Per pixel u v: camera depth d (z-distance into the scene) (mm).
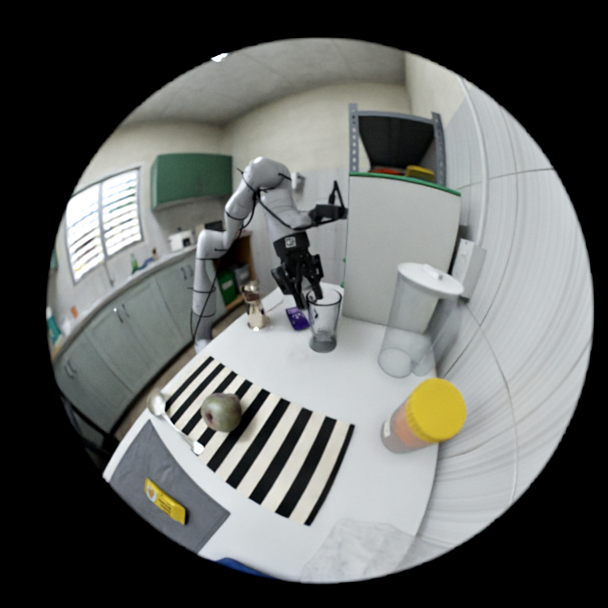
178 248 1080
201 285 420
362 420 234
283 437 205
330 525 72
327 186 1136
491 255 166
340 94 452
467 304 256
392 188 258
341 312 494
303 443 199
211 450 157
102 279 422
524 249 76
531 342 64
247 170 216
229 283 1665
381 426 214
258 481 131
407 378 301
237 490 108
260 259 1857
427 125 213
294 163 1079
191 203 1174
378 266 373
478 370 169
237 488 111
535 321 62
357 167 424
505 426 58
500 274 143
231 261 2041
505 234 115
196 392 249
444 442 167
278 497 112
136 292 626
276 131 873
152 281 753
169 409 193
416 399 144
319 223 245
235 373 308
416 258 322
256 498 104
